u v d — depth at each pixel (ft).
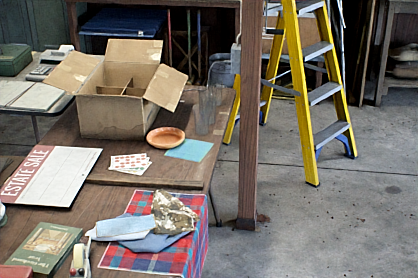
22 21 15.266
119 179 6.912
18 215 6.394
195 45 16.188
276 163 11.986
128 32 14.523
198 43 14.835
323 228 10.043
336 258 9.346
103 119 7.789
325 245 9.637
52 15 15.042
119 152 7.609
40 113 8.709
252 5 8.124
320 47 11.021
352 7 15.317
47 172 7.043
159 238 5.897
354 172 11.647
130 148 7.701
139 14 15.616
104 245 5.922
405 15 15.344
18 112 8.766
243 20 8.250
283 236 9.858
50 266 5.501
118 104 7.648
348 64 15.488
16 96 9.106
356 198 10.838
